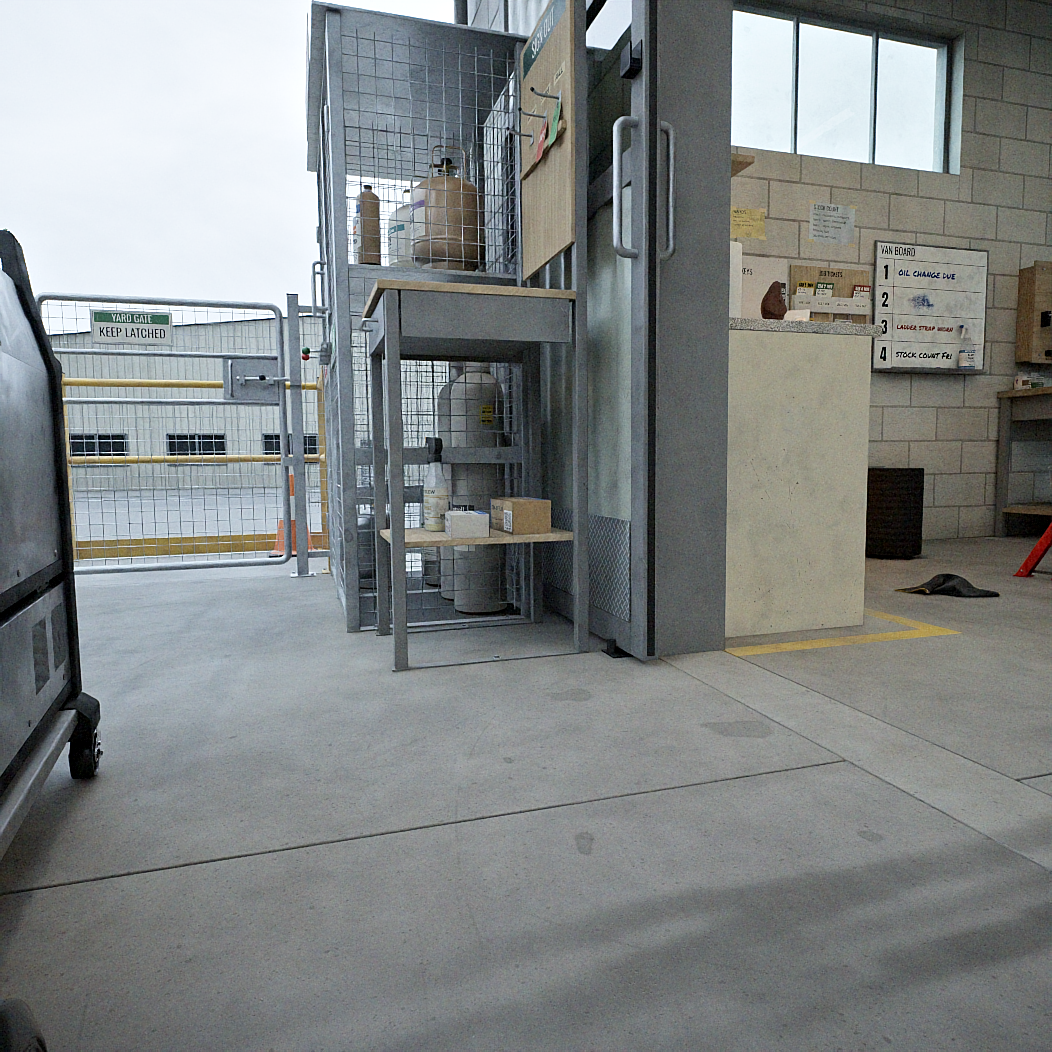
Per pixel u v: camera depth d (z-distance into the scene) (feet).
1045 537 9.779
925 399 14.212
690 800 3.599
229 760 4.150
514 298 5.911
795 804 3.544
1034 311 14.266
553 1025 2.178
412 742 4.384
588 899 2.799
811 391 6.900
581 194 6.006
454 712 4.898
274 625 7.587
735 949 2.505
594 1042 2.112
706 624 6.327
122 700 5.230
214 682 5.634
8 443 2.937
